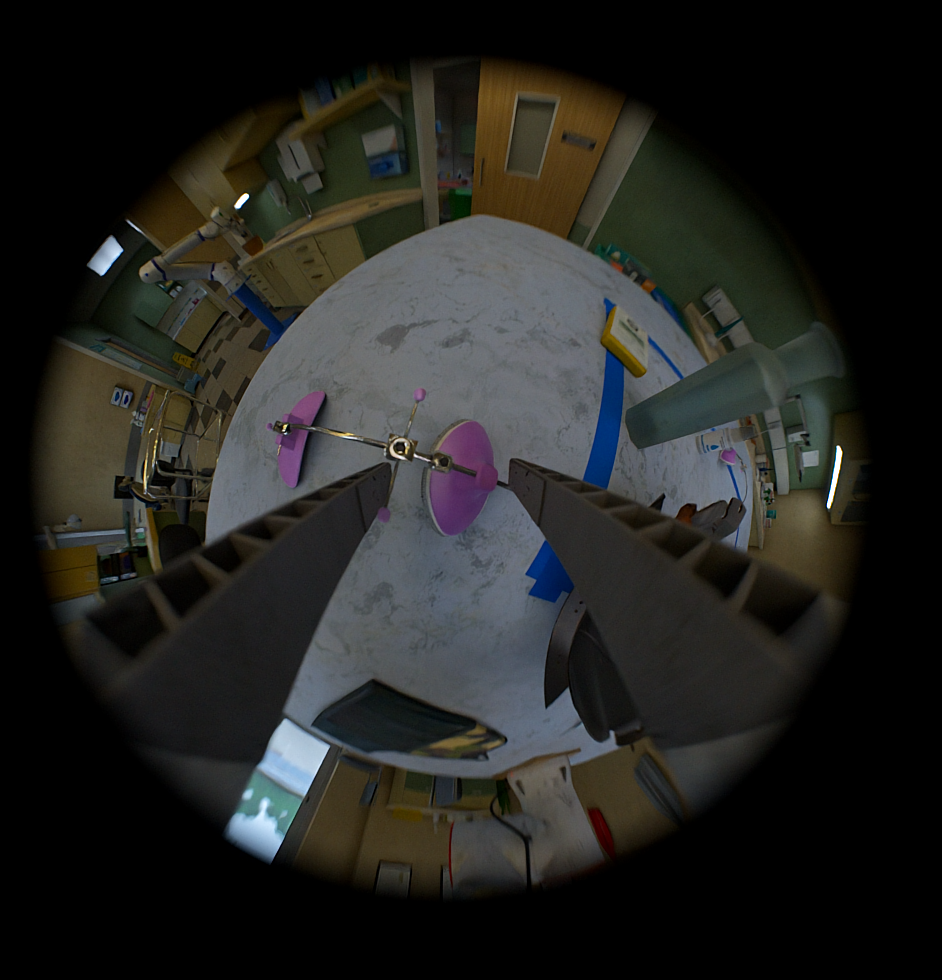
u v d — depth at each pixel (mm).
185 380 996
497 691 116
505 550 130
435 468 82
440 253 163
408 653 122
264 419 140
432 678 119
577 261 172
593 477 134
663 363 150
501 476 135
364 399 140
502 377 141
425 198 331
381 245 536
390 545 131
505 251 166
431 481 98
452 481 99
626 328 127
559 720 103
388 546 131
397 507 133
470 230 178
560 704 109
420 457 82
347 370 143
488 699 115
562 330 148
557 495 55
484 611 126
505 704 113
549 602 126
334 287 158
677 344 160
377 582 128
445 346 144
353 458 136
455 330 146
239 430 140
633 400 141
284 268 555
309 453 137
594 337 148
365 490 69
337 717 91
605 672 65
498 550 130
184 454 1095
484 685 118
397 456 73
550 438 137
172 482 405
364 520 66
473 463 96
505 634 124
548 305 151
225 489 134
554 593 127
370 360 143
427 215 470
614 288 166
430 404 139
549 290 155
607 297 160
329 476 135
